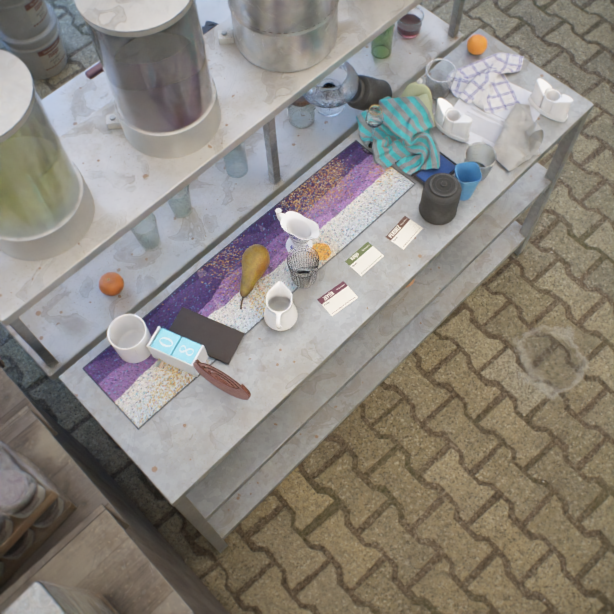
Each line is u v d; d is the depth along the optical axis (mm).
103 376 1799
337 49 1940
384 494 2513
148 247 2051
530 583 2381
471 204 2006
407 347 2596
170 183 1759
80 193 1643
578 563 2406
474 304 2821
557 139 2101
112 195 1746
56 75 3352
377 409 2642
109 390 1783
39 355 1815
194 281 1911
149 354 1816
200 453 1714
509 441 2586
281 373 1798
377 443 2589
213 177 2152
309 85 1902
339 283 1904
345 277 1912
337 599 2367
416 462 2557
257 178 2148
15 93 1358
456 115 2088
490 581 2385
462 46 2258
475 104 2149
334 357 2199
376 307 1873
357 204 2009
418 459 2562
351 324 1853
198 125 1733
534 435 2594
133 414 1756
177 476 1691
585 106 2149
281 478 2399
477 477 2534
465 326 2781
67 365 1917
